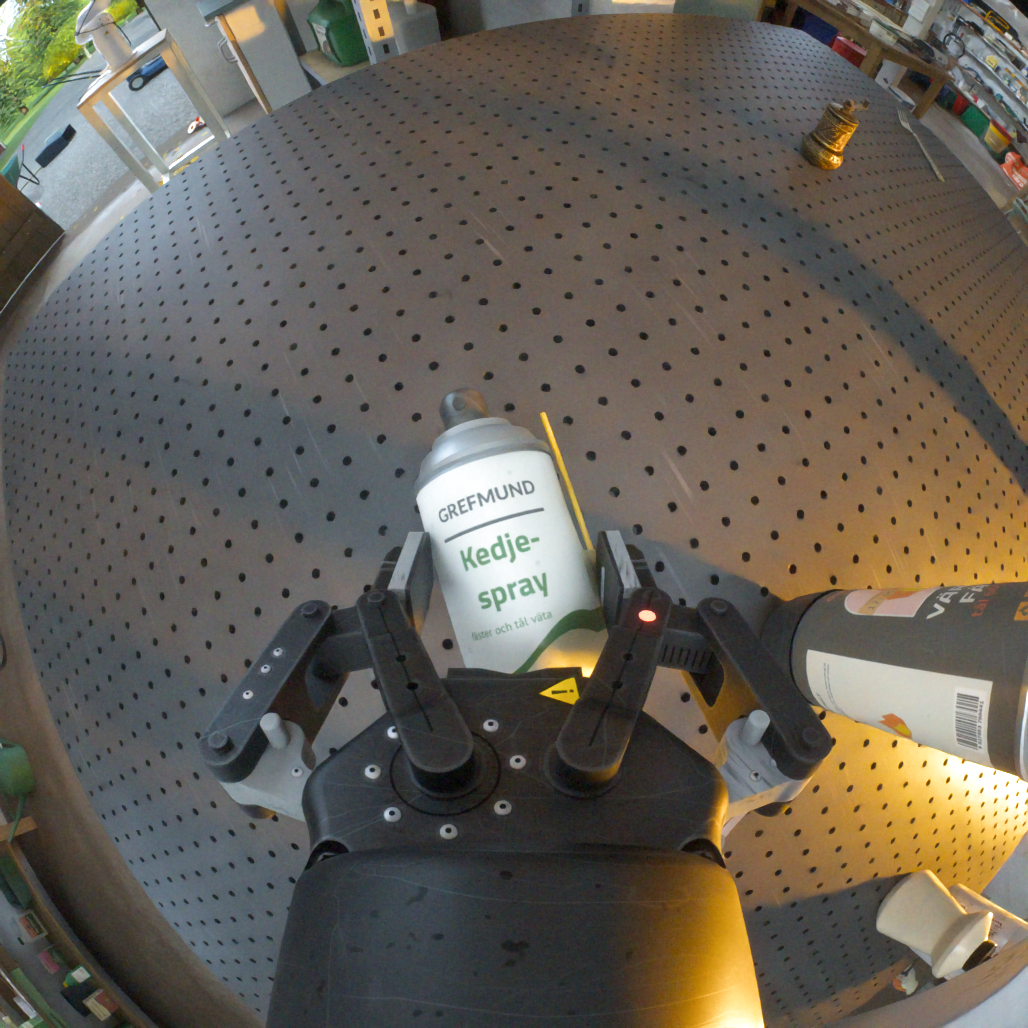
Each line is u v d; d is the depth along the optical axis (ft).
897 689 0.388
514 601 0.486
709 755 0.806
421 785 0.247
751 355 0.908
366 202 1.020
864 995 0.596
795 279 0.932
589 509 0.880
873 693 0.435
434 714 0.270
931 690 0.329
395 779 0.254
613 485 0.884
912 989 1.529
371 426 0.921
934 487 0.847
